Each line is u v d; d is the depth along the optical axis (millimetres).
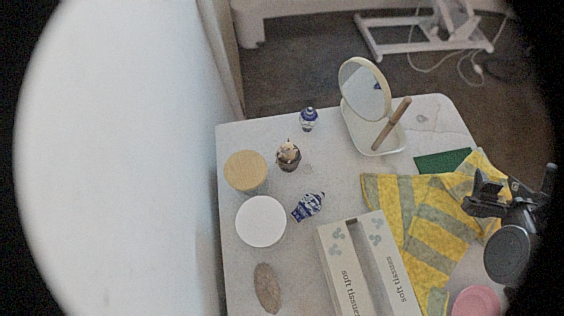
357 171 492
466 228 410
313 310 381
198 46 586
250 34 1622
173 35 396
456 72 1628
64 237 124
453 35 1629
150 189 247
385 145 513
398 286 334
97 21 183
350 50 1714
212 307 366
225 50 873
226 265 414
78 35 157
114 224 177
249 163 398
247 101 1512
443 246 408
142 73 266
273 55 1694
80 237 138
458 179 439
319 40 1763
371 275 357
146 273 207
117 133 202
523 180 1250
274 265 414
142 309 187
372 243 363
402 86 1562
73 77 151
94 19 178
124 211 194
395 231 432
